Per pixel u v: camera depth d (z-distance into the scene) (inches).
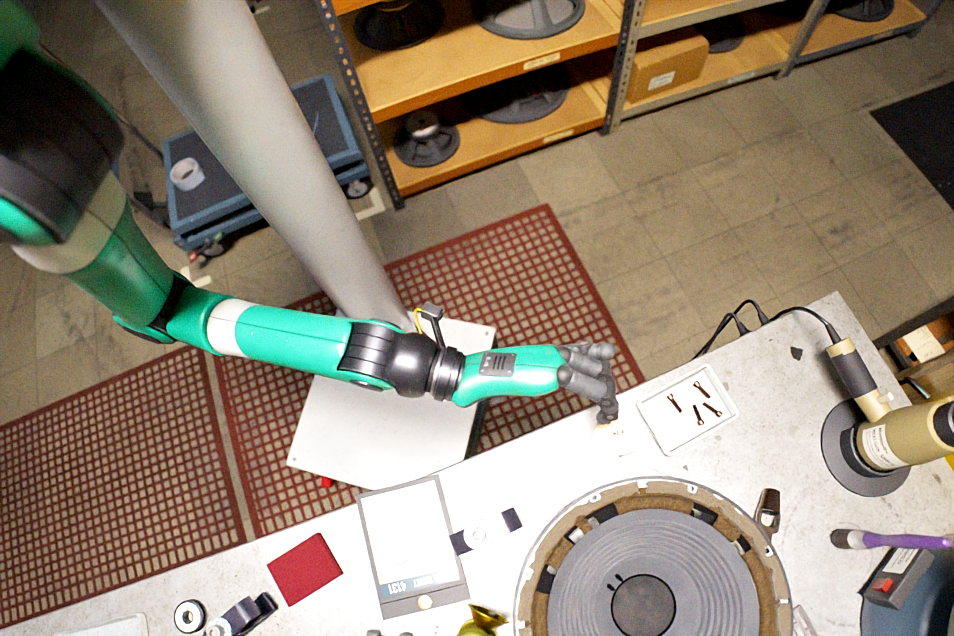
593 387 22.68
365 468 51.49
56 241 13.50
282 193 24.93
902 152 76.23
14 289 77.71
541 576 21.55
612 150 79.13
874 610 22.54
